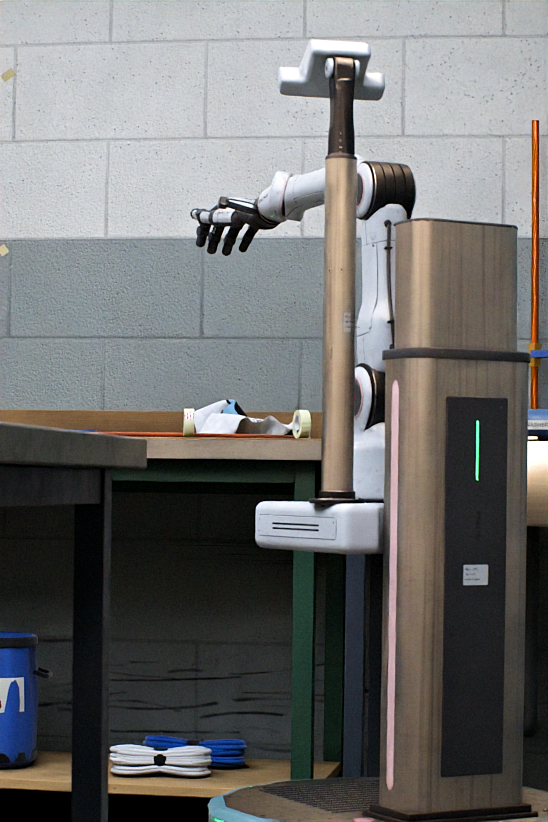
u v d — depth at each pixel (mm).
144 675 4597
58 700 4624
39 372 4659
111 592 4615
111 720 4605
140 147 4646
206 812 4561
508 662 3311
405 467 3267
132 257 4638
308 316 4574
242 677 4566
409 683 3246
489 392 3308
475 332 3318
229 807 3390
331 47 3397
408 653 3249
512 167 4521
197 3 4640
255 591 4568
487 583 3294
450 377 3276
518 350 4504
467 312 3312
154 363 4621
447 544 3263
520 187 4516
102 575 2658
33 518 4648
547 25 4522
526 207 4513
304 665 3982
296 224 4586
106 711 2675
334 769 4341
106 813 2676
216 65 4628
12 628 4646
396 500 3286
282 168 4596
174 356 4615
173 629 4591
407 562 3257
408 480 3262
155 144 4641
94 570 2660
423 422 3257
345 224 3364
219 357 4600
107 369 4637
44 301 4665
